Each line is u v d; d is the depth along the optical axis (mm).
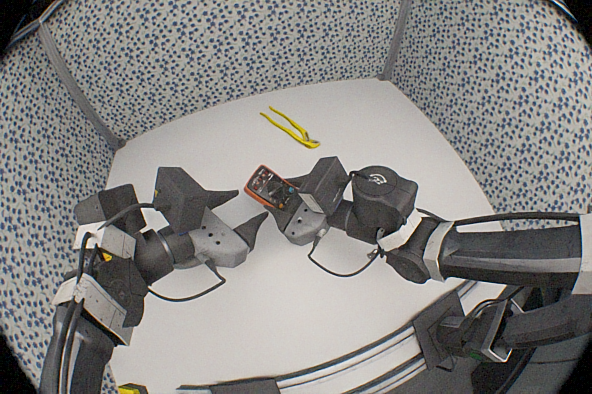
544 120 186
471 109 426
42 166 195
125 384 186
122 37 287
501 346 107
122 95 440
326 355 295
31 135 142
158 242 172
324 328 324
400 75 678
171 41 387
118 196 138
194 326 316
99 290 75
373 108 641
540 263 59
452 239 158
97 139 455
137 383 210
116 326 75
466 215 431
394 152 537
